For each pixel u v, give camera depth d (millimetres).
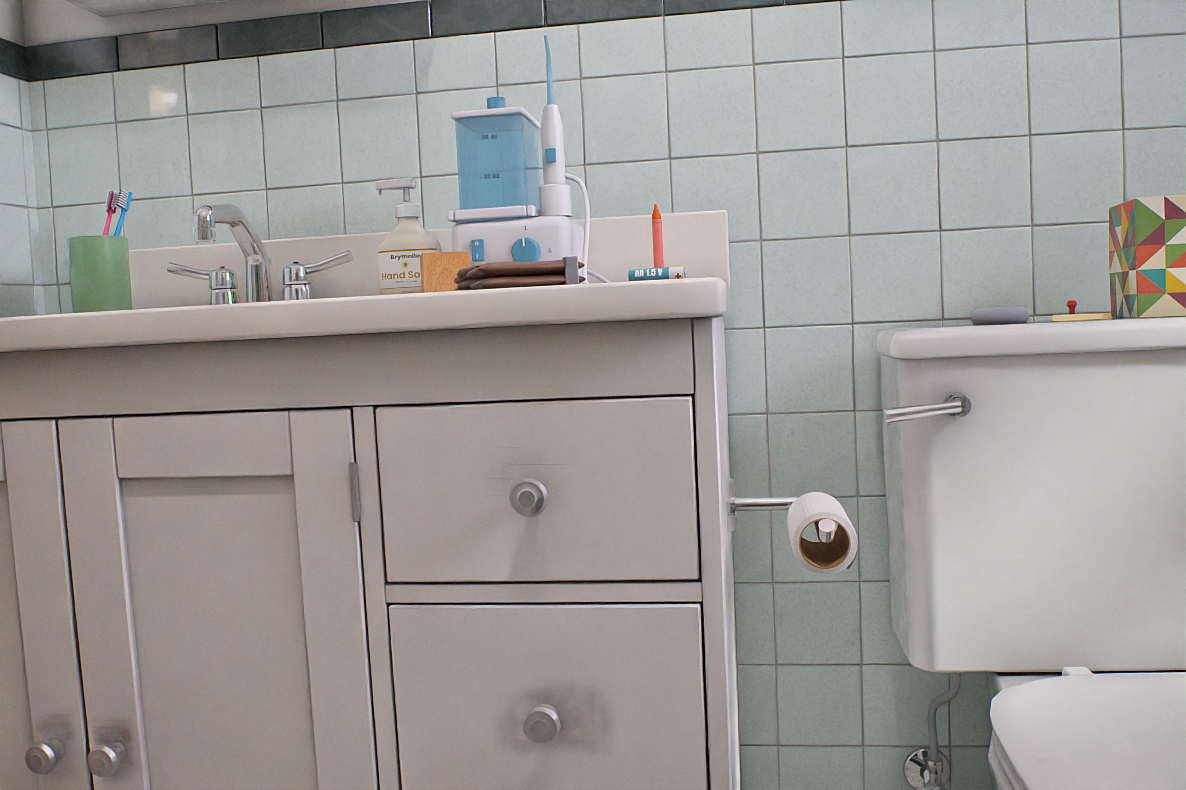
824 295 1250
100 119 1376
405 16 1298
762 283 1262
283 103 1335
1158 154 1179
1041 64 1191
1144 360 999
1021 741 806
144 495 870
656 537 799
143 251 1358
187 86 1353
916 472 1049
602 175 1280
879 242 1235
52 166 1393
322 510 840
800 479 1272
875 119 1225
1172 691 869
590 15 1263
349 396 828
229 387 844
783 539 1281
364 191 1328
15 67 1359
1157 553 1015
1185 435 1000
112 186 1381
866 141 1228
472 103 1297
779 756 1305
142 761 886
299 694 863
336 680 850
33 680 895
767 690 1300
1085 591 1029
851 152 1232
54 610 886
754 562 1289
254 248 1241
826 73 1229
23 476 880
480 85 1294
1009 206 1209
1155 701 850
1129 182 1186
